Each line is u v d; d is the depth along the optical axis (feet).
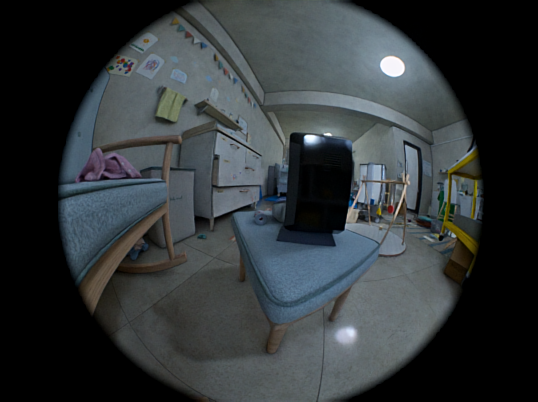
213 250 2.257
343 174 0.639
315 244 0.689
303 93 7.351
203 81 2.833
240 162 3.723
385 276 1.263
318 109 7.966
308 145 0.664
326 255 0.574
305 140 0.663
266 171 12.606
